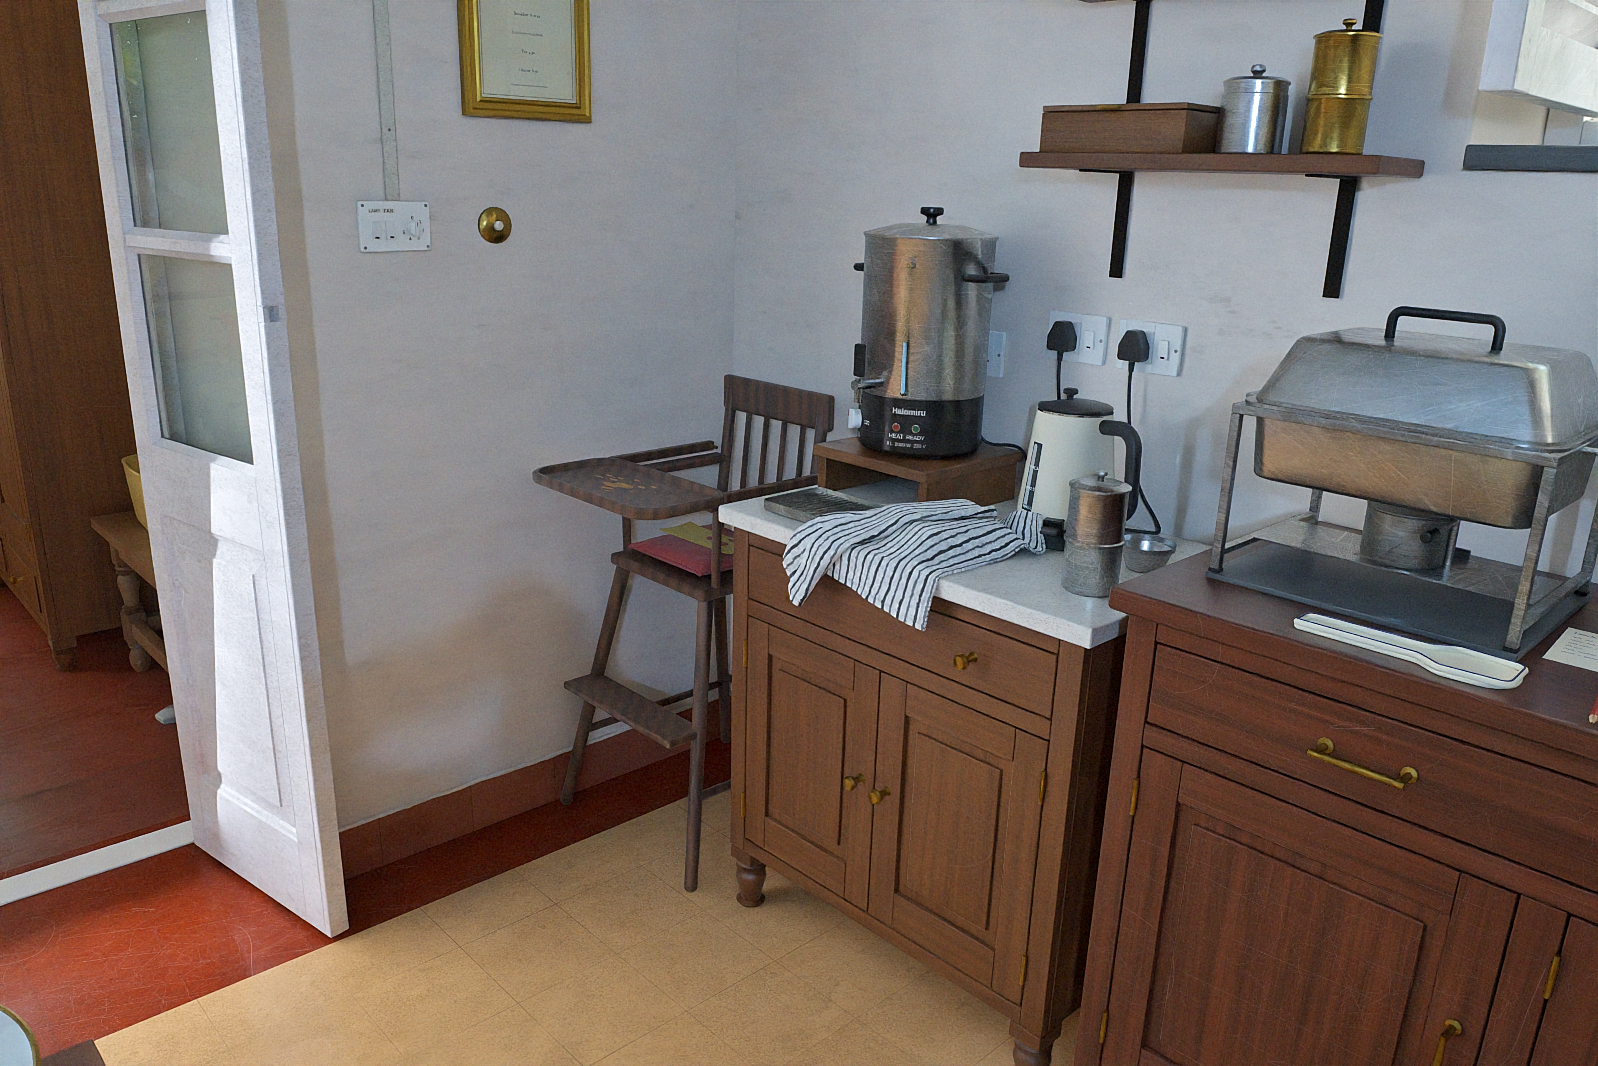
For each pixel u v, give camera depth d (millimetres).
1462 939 1212
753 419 2673
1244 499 1842
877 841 1918
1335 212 1653
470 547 2327
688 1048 1876
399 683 2288
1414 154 1569
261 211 1731
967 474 2009
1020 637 1621
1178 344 1865
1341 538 1511
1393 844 1251
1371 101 1596
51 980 1977
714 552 2227
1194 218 1816
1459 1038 1232
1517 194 1489
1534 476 1204
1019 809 1680
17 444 2977
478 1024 1914
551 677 2541
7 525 3329
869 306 1985
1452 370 1254
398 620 2255
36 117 2836
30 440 2992
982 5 2023
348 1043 1861
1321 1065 1361
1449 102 1526
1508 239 1506
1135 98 1842
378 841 2324
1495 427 1215
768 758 2102
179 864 2325
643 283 2464
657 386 2554
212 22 1676
